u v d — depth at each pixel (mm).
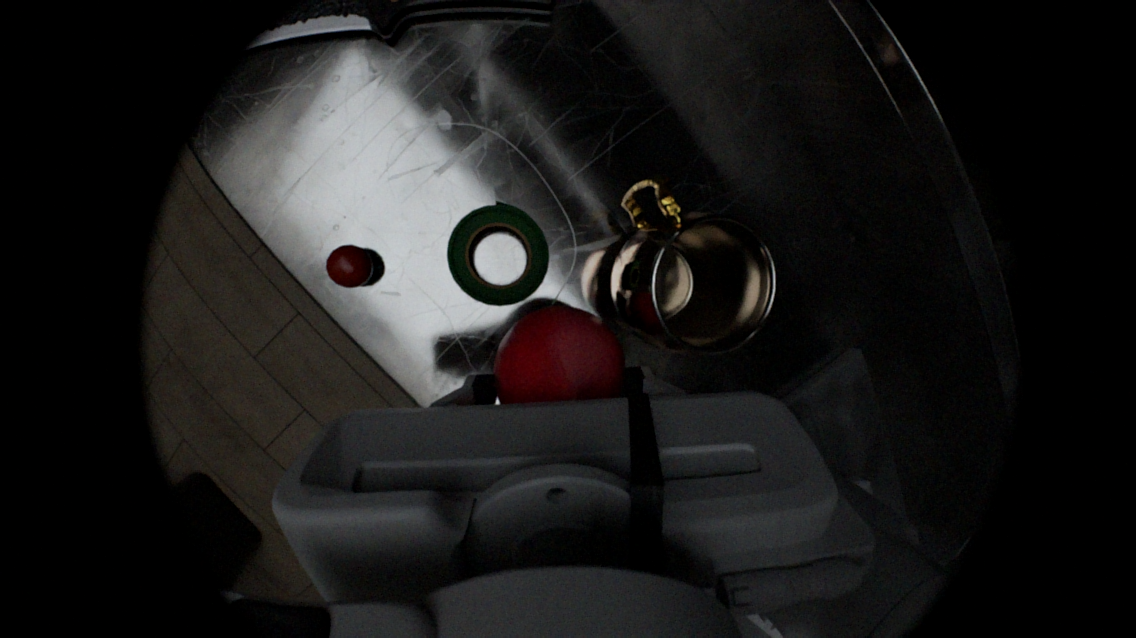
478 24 251
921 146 221
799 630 265
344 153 249
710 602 74
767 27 252
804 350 343
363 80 243
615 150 284
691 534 109
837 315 344
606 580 68
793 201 318
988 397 305
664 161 292
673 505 114
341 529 101
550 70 266
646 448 127
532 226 257
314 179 248
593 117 277
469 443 144
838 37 215
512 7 245
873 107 233
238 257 982
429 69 251
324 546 104
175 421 1002
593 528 115
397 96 250
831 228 329
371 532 102
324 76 237
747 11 254
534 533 112
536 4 244
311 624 64
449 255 250
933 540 437
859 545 110
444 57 251
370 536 103
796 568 107
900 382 374
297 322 1043
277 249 250
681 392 189
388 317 272
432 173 263
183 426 1010
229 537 970
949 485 424
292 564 1142
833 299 341
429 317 278
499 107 264
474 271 263
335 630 64
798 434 143
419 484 128
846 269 339
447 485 128
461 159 265
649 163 290
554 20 260
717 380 330
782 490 117
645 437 134
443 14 245
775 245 321
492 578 69
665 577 72
